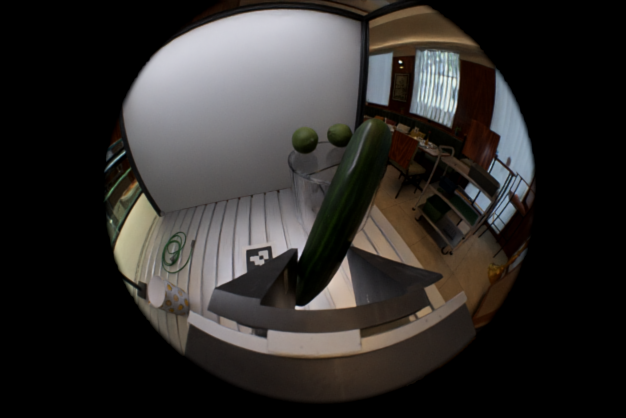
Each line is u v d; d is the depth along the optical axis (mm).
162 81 110
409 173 1547
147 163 211
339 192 96
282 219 397
